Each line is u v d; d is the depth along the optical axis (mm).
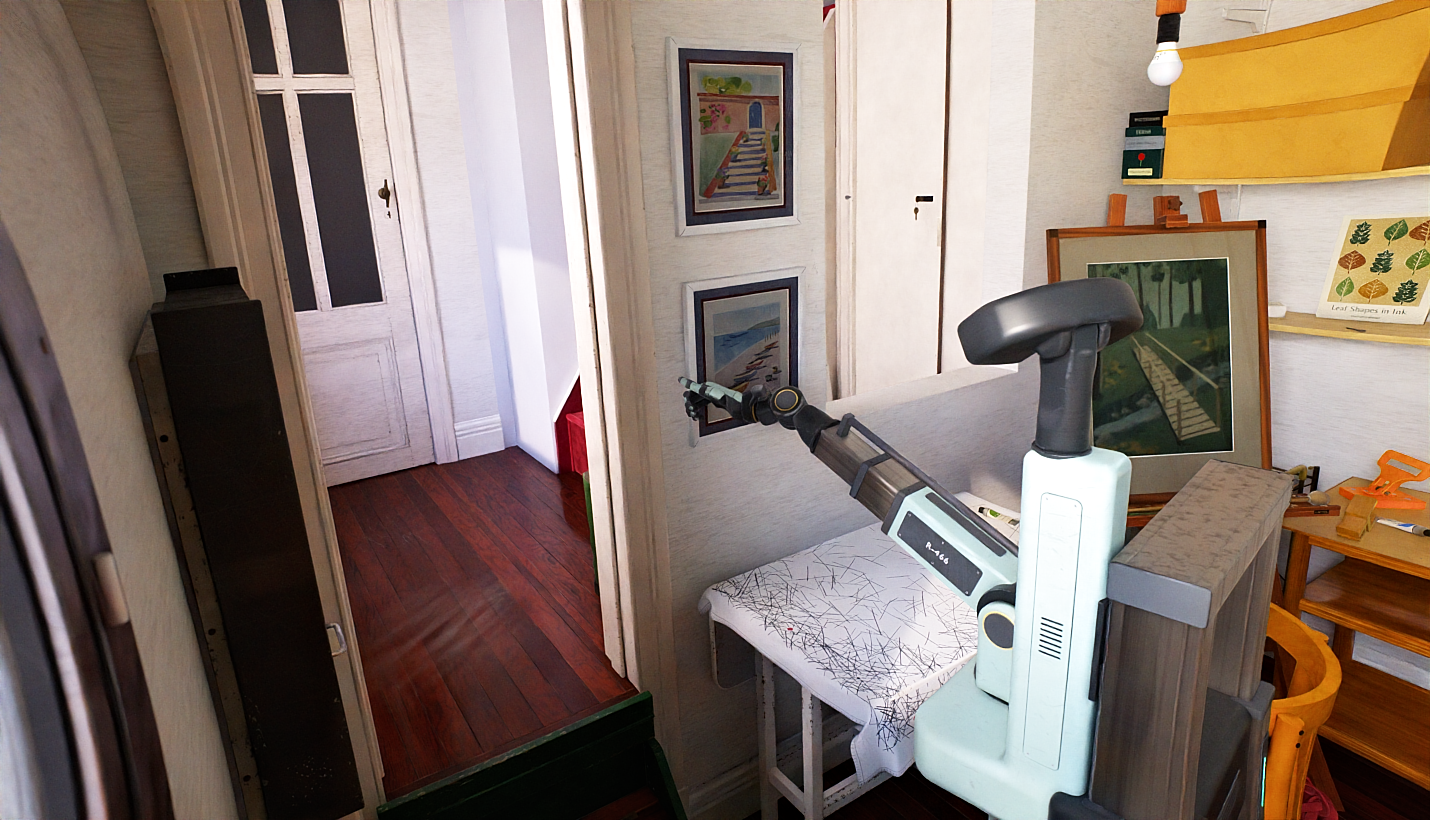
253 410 767
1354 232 2329
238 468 769
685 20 1645
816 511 2135
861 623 1705
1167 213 2078
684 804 2022
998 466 2547
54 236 515
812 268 1963
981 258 2659
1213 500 1055
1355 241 2326
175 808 511
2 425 270
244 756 834
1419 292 2226
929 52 2649
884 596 1805
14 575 276
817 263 1968
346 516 2982
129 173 1189
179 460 750
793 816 2176
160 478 752
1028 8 2244
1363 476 2438
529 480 3238
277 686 827
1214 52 2252
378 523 2906
